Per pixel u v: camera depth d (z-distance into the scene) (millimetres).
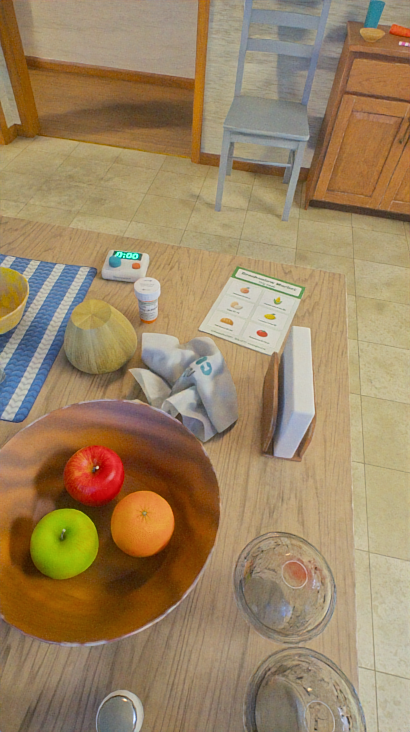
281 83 2307
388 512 1346
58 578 458
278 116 2136
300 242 2249
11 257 850
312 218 2403
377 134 2042
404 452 1486
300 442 597
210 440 617
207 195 2494
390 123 1995
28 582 454
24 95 2636
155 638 461
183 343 734
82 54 3529
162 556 501
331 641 468
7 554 462
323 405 668
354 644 468
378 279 2089
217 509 470
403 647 1117
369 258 2195
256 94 2372
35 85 3405
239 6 2092
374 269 2138
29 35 3500
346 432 640
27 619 403
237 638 465
